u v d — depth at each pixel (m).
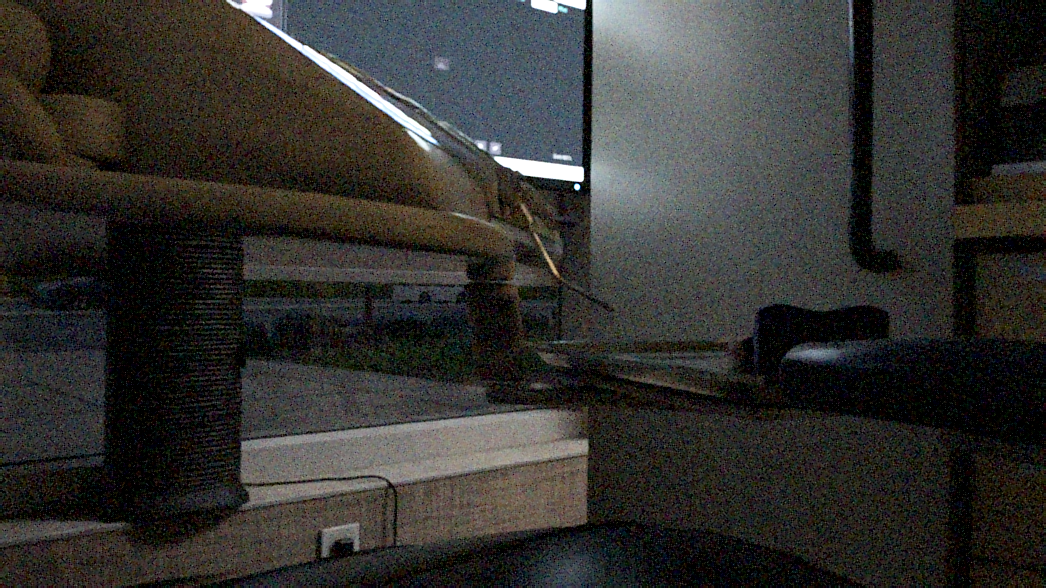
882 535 0.834
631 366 0.523
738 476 0.958
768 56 0.935
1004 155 0.798
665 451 1.035
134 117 0.421
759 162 0.942
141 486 1.442
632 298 1.076
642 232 1.065
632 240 1.077
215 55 0.413
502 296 0.625
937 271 0.798
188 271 1.479
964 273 0.798
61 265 1.551
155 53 0.419
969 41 0.803
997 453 0.334
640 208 1.068
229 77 0.411
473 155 0.516
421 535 1.824
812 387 0.384
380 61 1.004
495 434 2.178
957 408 0.333
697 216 1.003
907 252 0.819
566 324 2.442
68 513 1.472
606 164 1.111
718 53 0.983
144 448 1.443
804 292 0.900
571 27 1.174
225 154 0.412
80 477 1.522
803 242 0.902
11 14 0.385
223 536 1.532
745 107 0.956
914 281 0.814
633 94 1.078
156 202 0.348
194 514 1.473
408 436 2.000
